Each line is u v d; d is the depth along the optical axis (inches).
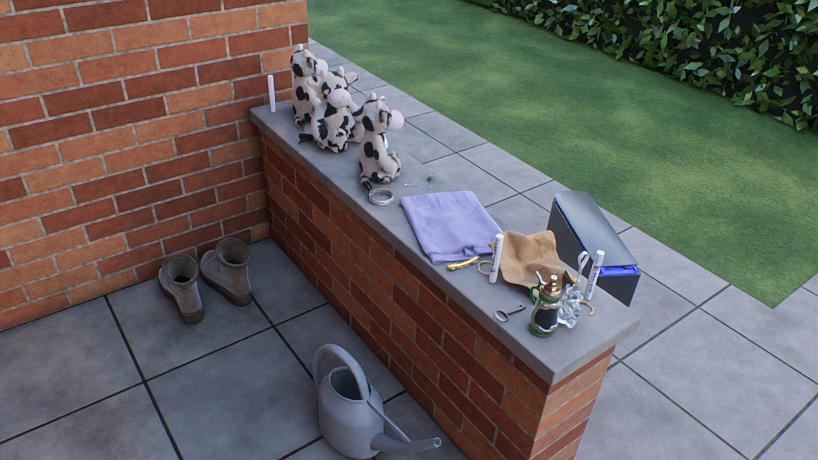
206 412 66.87
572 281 52.19
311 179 73.50
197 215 84.43
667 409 69.77
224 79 76.63
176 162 78.45
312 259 82.03
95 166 72.28
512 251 54.57
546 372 45.62
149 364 72.16
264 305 81.48
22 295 74.80
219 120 79.12
